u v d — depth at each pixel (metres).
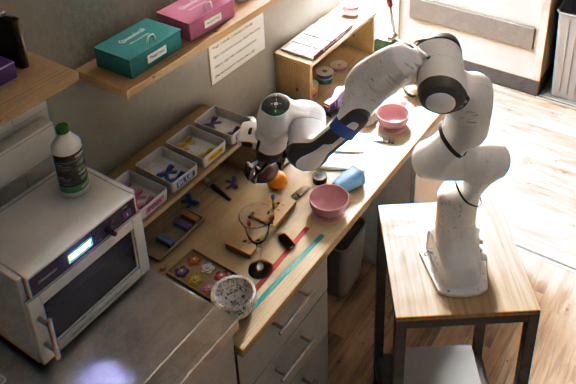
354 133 1.701
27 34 1.721
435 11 4.291
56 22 1.787
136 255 1.772
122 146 2.101
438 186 2.984
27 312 1.509
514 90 4.210
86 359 1.613
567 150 3.702
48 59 1.793
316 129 1.774
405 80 1.637
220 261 2.026
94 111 1.971
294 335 2.086
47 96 1.538
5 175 1.701
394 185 2.773
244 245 2.053
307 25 2.870
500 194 3.403
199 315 1.719
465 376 2.276
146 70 1.863
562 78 4.072
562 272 2.974
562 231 3.184
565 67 4.032
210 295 1.913
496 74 4.247
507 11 4.050
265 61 2.664
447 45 1.662
